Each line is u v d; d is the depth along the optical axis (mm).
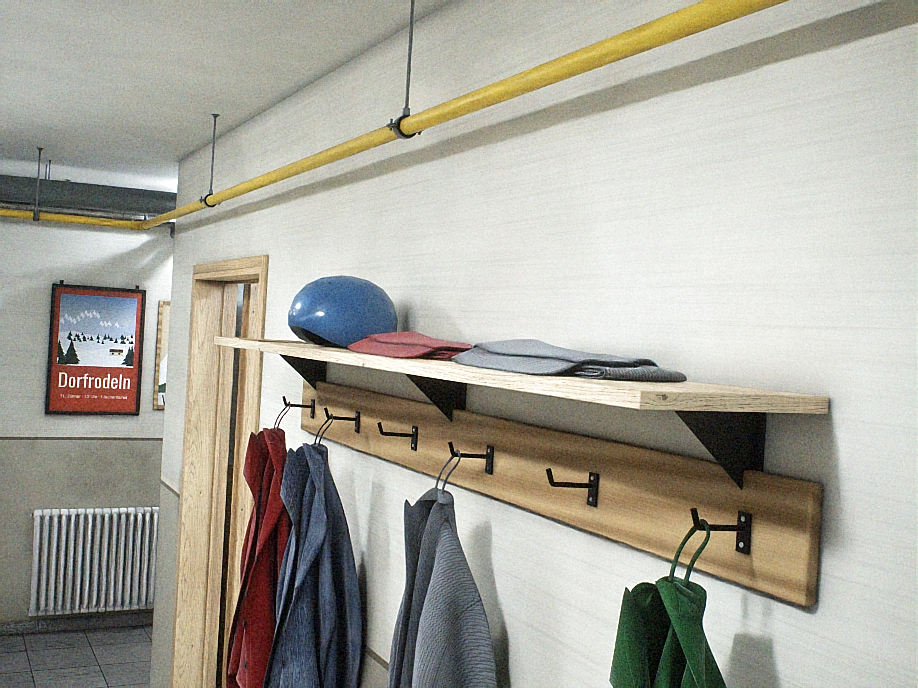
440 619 1688
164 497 4403
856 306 1123
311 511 2297
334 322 2040
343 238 2580
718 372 1317
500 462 1767
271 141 3202
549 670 1636
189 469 4033
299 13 2225
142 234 5923
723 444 1221
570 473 1572
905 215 1070
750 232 1277
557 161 1691
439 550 1721
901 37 1085
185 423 4048
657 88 1460
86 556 5709
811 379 1176
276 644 2336
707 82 1364
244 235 3435
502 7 1888
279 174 2643
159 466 6013
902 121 1079
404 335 1905
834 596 1129
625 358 1379
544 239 1716
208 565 4075
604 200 1565
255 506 2565
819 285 1172
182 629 4041
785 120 1232
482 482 1821
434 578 1707
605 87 1577
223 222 3704
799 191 1206
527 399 1739
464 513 1924
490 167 1899
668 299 1415
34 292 5667
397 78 2318
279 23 2308
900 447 1062
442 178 2081
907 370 1059
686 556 1322
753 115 1282
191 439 4033
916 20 1069
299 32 2371
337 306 2046
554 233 1689
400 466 2197
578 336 1610
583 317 1600
